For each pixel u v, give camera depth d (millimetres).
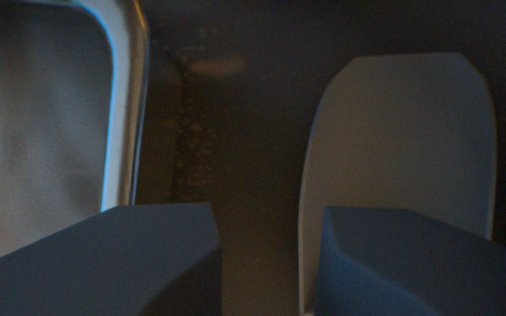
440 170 271
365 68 266
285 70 294
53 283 72
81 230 91
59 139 274
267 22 292
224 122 310
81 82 265
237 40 299
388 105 269
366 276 74
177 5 304
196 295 77
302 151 300
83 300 67
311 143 266
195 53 307
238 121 307
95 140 267
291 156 303
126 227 92
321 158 274
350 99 270
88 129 268
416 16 271
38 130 276
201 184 321
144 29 211
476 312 63
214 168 317
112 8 212
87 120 267
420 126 268
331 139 274
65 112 272
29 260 79
